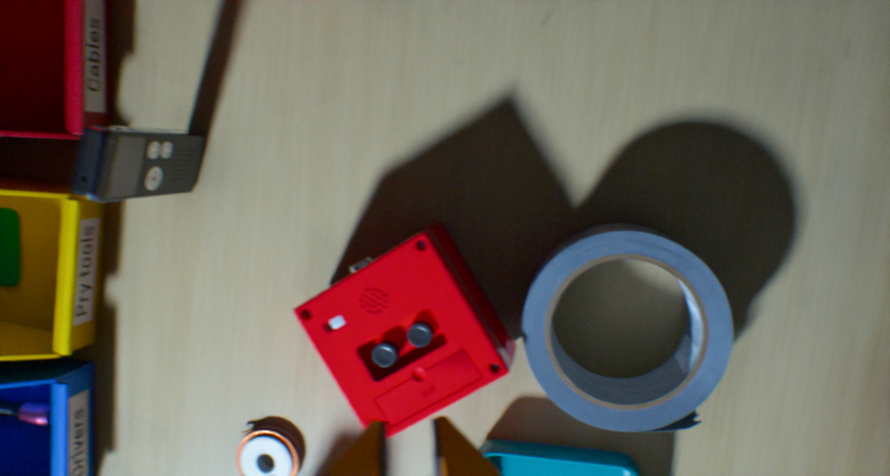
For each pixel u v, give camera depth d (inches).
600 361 16.72
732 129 15.64
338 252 17.46
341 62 16.88
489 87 16.39
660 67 15.73
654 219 16.14
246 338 18.13
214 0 17.21
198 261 18.10
